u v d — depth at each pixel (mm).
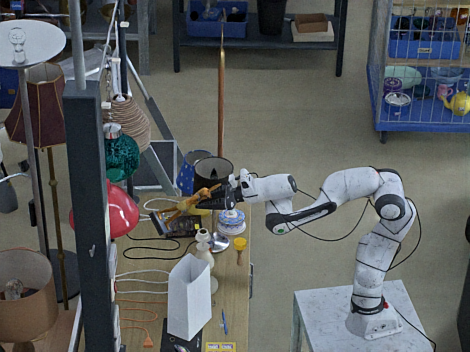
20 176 6220
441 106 6531
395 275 5568
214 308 4106
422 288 5490
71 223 3737
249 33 7226
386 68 6817
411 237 5820
